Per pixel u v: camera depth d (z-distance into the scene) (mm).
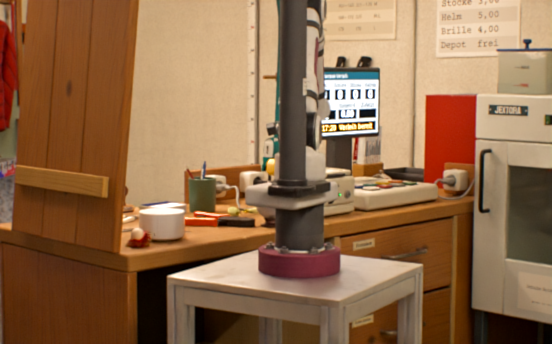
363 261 2117
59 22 2259
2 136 6030
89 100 2164
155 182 4800
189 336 1975
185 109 4598
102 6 2141
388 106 3744
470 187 3010
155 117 4763
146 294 2803
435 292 2909
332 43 3921
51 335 2331
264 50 4197
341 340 1775
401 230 2766
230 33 4340
